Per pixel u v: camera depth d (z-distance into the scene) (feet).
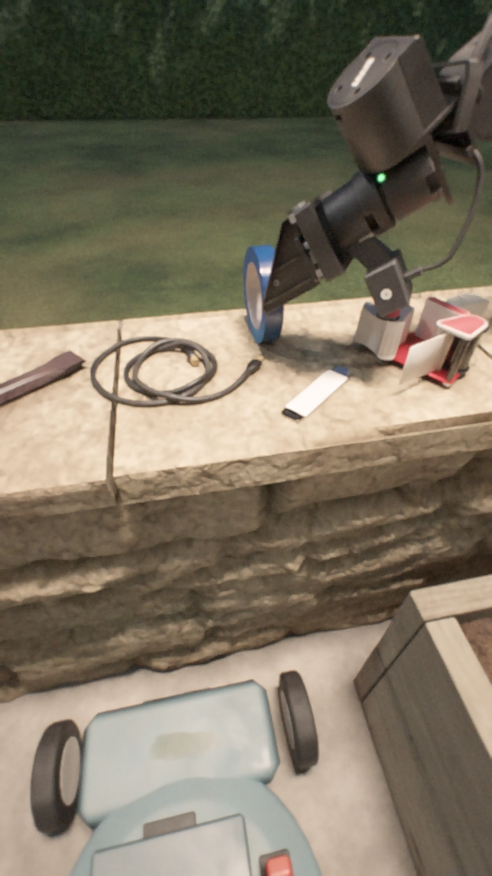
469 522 1.999
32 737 2.383
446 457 1.654
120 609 2.029
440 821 1.670
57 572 1.652
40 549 1.542
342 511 1.804
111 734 2.025
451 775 1.532
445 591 1.662
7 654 2.097
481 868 1.416
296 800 2.183
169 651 2.506
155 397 1.521
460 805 1.498
